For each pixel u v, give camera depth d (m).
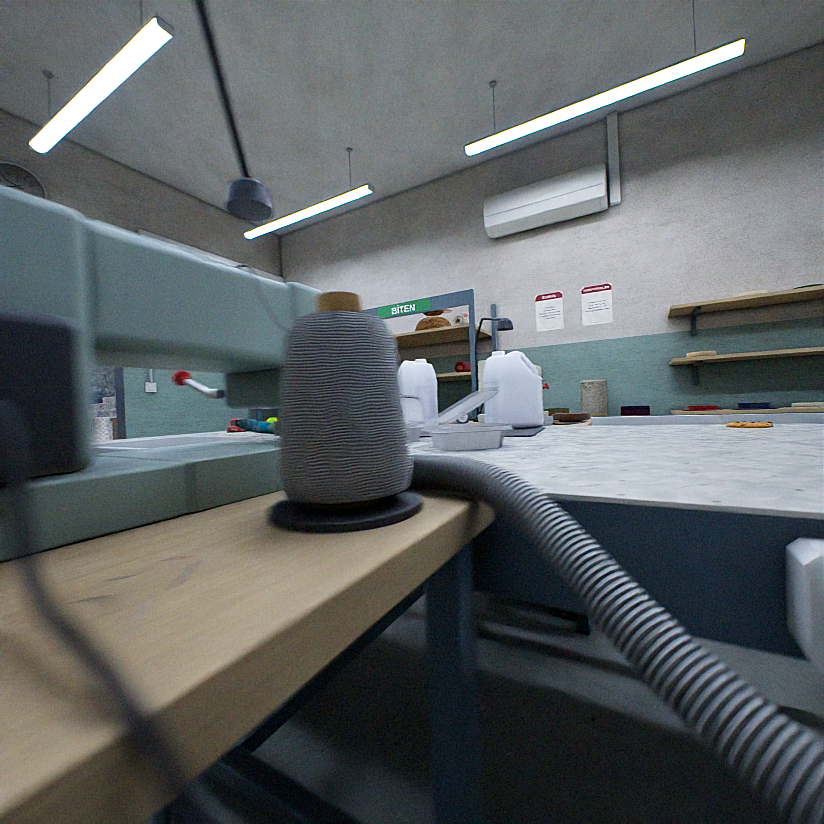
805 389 2.384
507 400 1.277
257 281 0.457
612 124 2.824
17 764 0.104
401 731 1.062
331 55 2.285
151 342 0.372
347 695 1.204
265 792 0.701
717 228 2.578
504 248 3.292
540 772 0.927
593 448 0.744
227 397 0.597
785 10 2.106
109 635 0.166
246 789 0.724
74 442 0.243
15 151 2.627
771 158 2.434
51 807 0.101
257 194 0.559
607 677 1.237
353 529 0.294
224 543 0.279
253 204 0.567
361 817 0.840
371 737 1.046
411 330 3.761
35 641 0.163
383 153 3.191
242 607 0.186
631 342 2.843
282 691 0.168
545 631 1.501
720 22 2.165
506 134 2.464
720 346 2.586
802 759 0.169
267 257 4.451
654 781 0.893
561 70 2.449
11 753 0.108
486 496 0.350
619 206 2.859
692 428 1.117
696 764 0.930
